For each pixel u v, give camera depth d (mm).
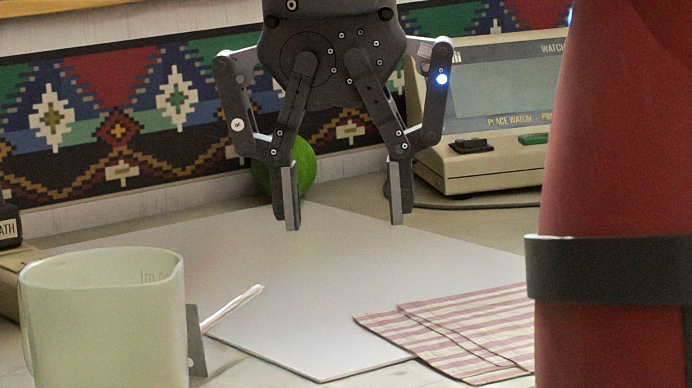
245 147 945
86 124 1391
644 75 448
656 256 440
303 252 1246
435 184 1419
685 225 437
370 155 1550
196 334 963
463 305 1057
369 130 1545
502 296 1071
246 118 943
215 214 1413
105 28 1388
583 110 467
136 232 1354
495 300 1063
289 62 935
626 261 447
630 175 449
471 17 1591
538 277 483
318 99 939
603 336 457
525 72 1465
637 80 450
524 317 1021
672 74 442
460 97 1448
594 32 468
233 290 1152
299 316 1075
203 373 970
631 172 449
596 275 455
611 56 459
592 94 464
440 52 926
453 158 1385
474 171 1389
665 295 439
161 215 1425
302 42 933
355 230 1305
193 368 973
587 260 458
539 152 1397
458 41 1471
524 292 1076
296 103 934
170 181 1440
